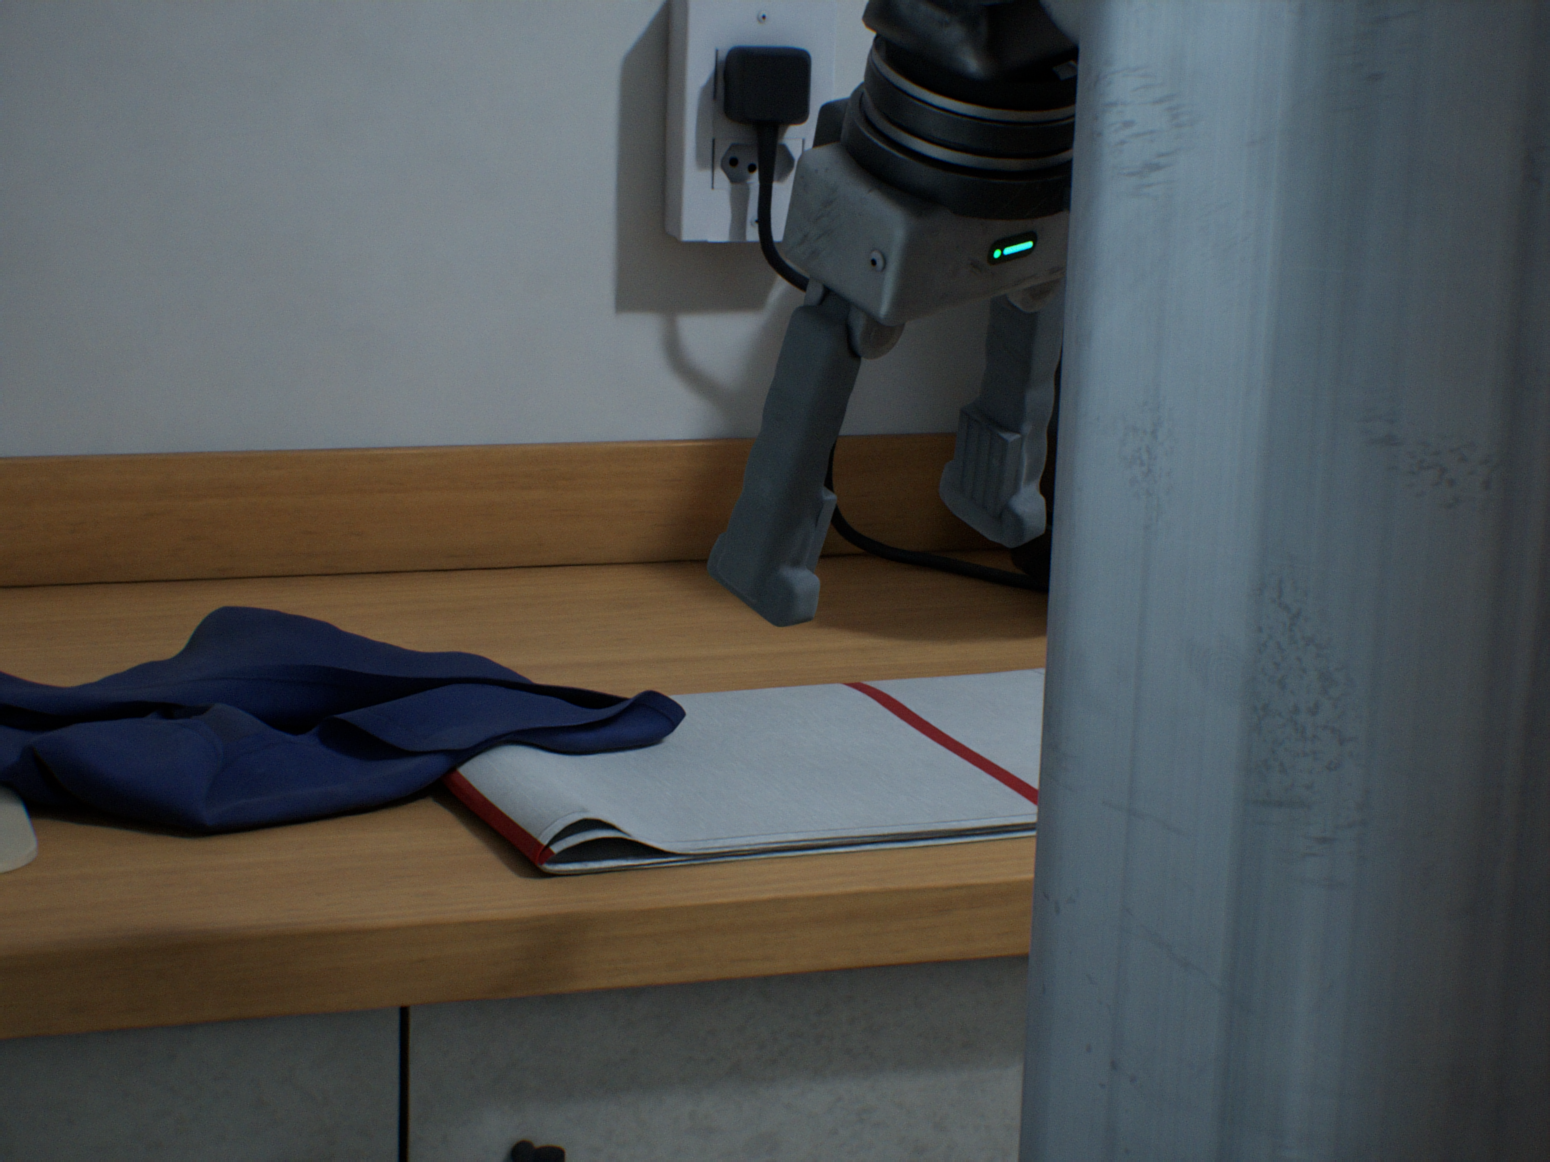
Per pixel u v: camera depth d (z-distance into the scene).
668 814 1.162
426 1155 1.097
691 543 1.600
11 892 1.069
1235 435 0.436
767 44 1.536
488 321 1.557
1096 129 0.453
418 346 1.548
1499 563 0.421
